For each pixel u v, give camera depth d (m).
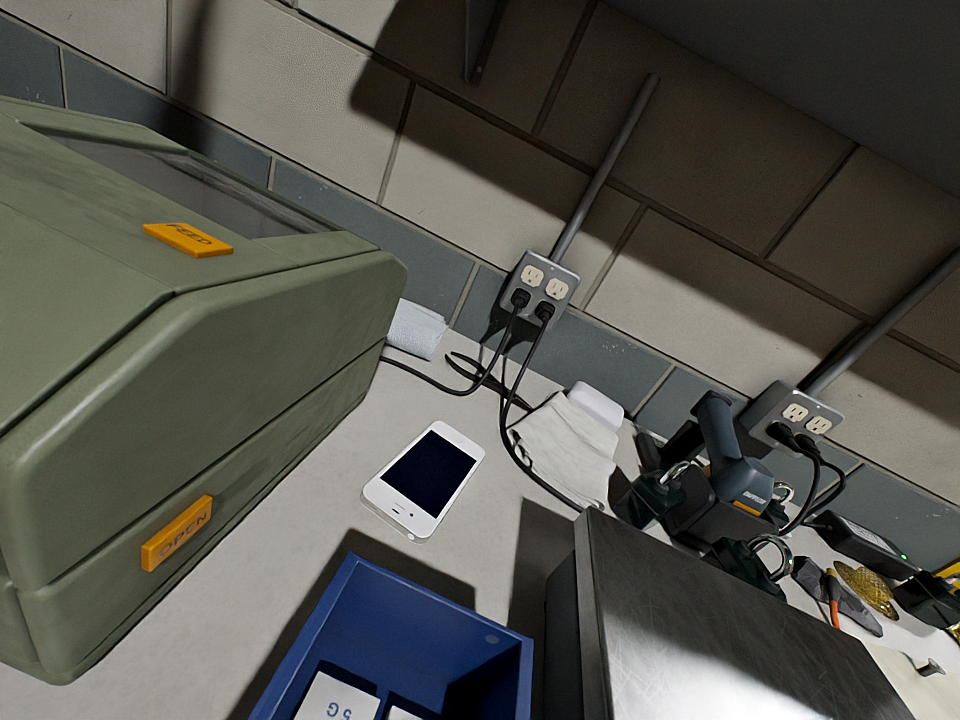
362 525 0.266
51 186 0.136
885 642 0.428
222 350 0.134
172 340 0.112
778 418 0.597
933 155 0.420
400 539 0.270
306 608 0.210
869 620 0.430
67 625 0.127
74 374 0.100
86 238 0.119
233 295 0.130
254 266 0.153
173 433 0.131
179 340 0.114
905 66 0.325
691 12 0.396
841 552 0.576
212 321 0.123
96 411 0.099
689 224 0.551
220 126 0.613
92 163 0.167
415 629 0.187
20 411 0.092
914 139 0.410
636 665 0.172
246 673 0.177
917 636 0.470
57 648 0.130
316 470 0.287
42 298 0.104
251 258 0.158
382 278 0.254
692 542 0.406
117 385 0.102
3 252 0.107
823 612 0.424
